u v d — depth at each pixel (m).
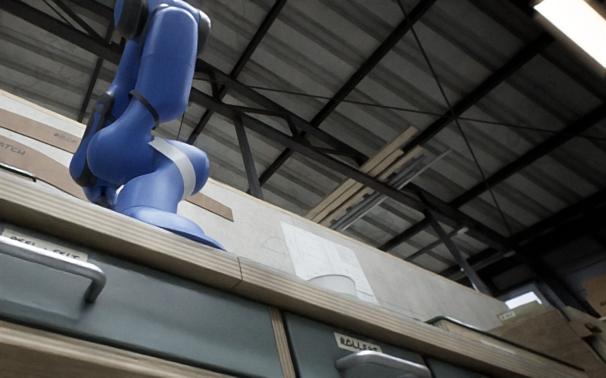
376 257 2.256
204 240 0.386
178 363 0.309
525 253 3.974
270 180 4.162
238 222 1.817
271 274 0.403
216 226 1.713
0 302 0.270
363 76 3.118
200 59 3.240
